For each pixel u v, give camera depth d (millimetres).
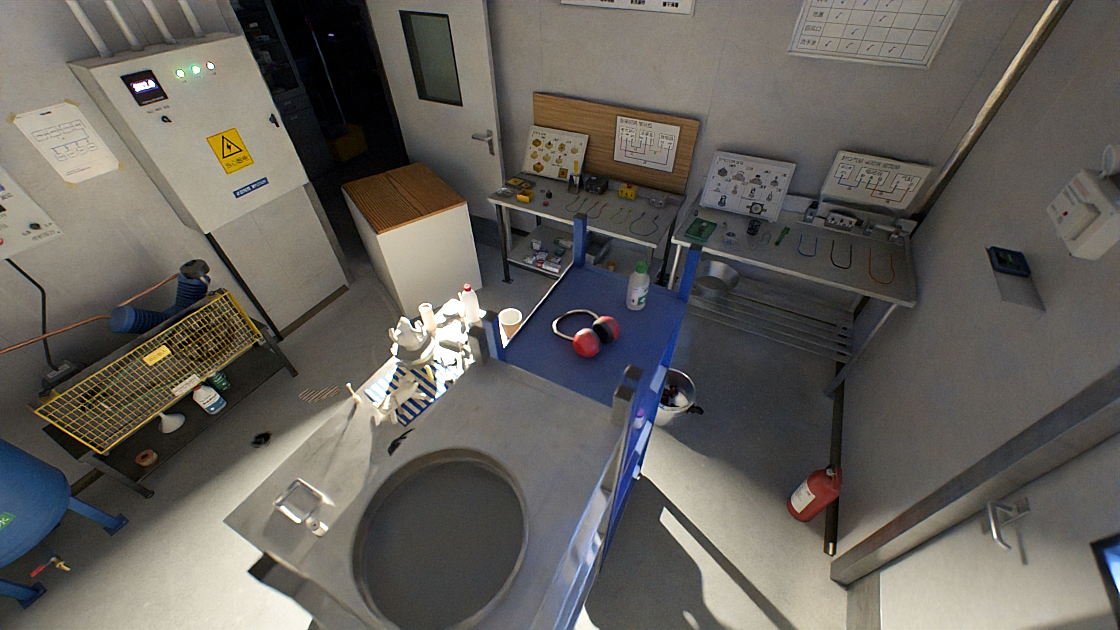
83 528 2116
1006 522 1182
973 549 1269
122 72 1787
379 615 687
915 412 1731
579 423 954
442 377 1783
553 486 852
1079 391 1033
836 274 2181
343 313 3212
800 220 2535
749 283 2983
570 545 776
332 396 2672
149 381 1988
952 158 2162
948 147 2144
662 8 2340
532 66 2904
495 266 3613
